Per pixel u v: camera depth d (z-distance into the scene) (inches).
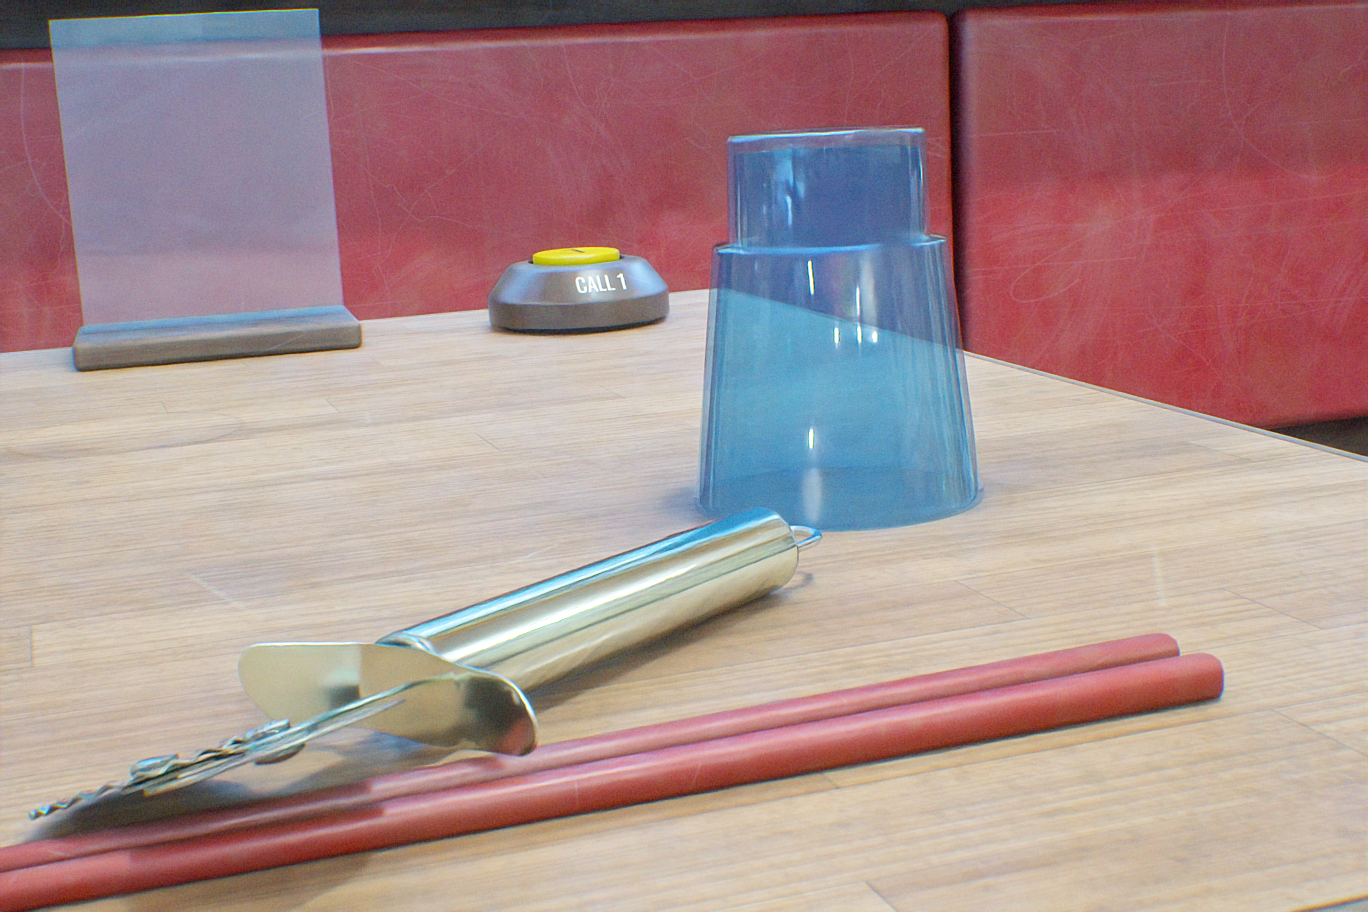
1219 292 57.71
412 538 18.16
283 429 24.24
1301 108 57.52
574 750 11.62
